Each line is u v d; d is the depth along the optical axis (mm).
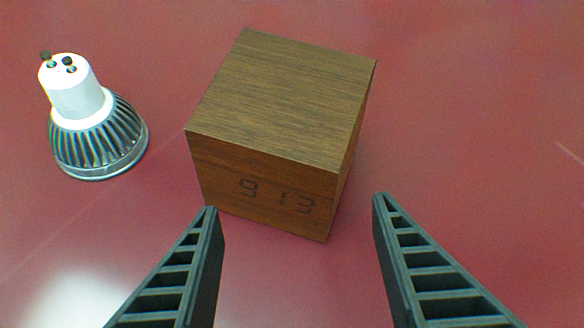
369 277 214
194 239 139
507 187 242
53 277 211
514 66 291
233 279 212
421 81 283
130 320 109
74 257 217
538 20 316
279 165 179
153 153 250
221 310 204
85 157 227
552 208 235
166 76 282
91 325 200
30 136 255
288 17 314
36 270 213
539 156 253
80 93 208
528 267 218
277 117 184
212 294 132
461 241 225
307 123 183
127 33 303
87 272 213
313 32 306
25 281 210
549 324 203
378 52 296
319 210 197
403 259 117
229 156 186
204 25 308
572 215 233
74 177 240
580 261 220
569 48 301
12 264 215
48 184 239
